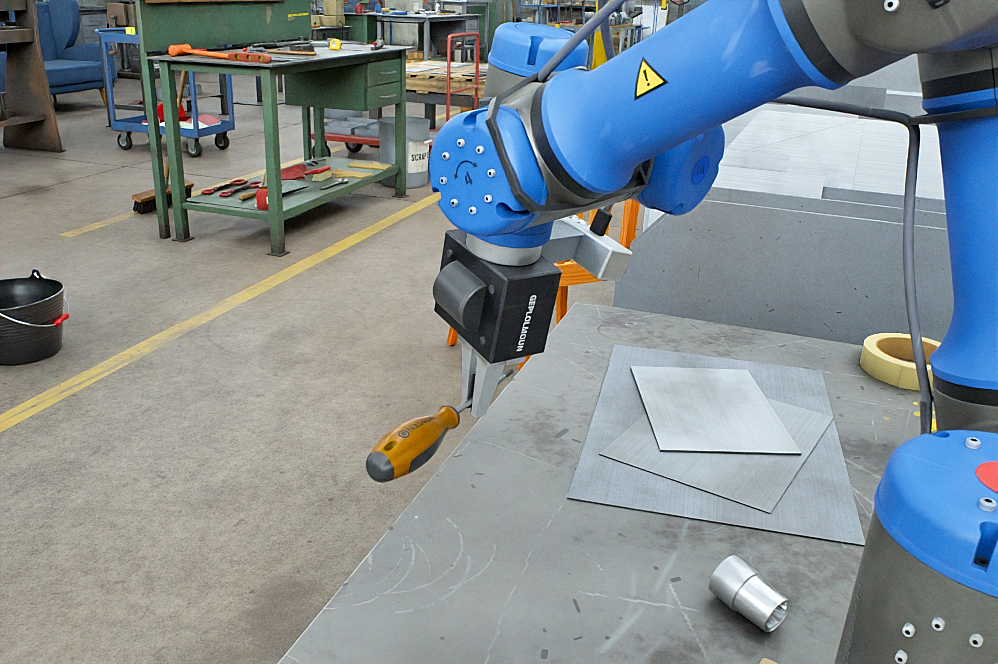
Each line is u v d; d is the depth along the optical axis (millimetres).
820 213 1198
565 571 600
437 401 2771
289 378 2889
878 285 1113
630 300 1240
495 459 739
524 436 778
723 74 340
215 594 1865
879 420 831
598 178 402
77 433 2490
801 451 764
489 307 600
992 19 270
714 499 689
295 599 1862
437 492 687
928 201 1230
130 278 3769
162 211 4289
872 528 323
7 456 2355
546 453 751
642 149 385
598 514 667
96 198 5078
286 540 2057
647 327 1039
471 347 656
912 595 296
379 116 6836
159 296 3572
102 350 3043
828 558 623
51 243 4213
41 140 6355
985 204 364
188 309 3445
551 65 416
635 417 817
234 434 2523
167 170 4847
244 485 2272
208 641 1731
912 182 404
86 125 7496
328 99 4816
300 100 4879
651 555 620
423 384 2884
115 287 3655
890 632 307
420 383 2890
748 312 1186
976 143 361
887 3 280
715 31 336
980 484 299
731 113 358
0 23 7915
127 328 3239
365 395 2792
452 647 527
